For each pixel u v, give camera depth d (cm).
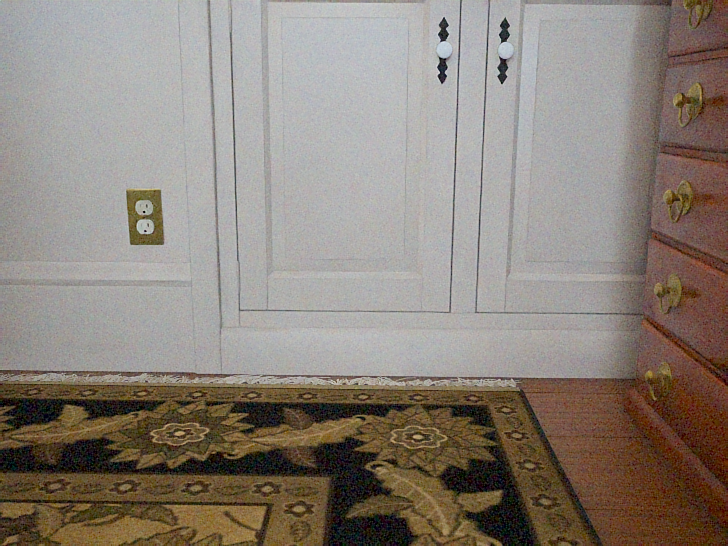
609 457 115.8
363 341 148.5
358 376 149.8
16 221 146.5
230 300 148.5
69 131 142.2
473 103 139.0
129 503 99.6
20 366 151.5
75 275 147.3
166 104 140.8
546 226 144.5
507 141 140.7
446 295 147.8
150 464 110.5
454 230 144.7
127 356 150.7
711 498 99.7
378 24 136.1
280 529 93.8
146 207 144.8
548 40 136.4
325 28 136.4
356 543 91.0
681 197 108.6
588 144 140.8
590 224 144.3
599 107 139.1
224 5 135.4
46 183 144.6
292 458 112.7
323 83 138.7
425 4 136.0
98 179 144.3
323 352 149.1
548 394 141.1
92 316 148.8
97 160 143.5
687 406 108.1
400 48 137.1
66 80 140.0
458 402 134.8
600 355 148.6
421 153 142.4
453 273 146.7
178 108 141.0
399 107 139.6
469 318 148.8
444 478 107.2
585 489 106.0
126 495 101.7
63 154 143.3
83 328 149.4
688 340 108.0
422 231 145.2
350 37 136.7
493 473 108.8
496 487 104.8
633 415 129.8
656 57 136.9
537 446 117.6
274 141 142.1
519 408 132.3
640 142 140.6
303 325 149.6
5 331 149.7
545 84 138.3
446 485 105.2
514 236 146.0
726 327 96.5
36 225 146.6
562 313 148.9
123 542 90.7
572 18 135.8
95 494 101.9
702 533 95.1
